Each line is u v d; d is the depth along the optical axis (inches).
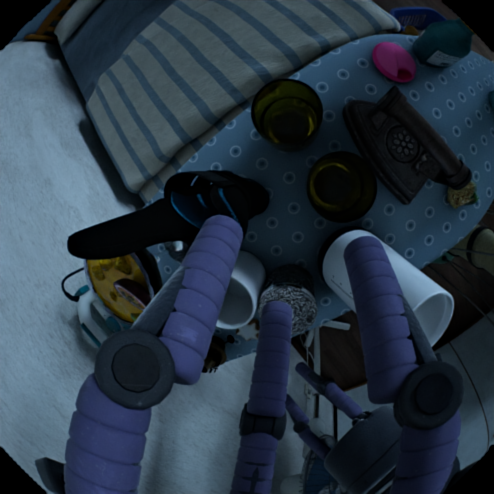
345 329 50.39
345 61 8.56
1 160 14.68
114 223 5.47
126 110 26.10
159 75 23.26
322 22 16.15
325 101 9.77
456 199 8.66
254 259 13.20
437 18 12.91
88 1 16.55
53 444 8.10
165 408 20.25
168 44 21.28
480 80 5.19
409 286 5.74
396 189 9.63
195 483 15.32
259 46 19.35
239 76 21.13
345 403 5.80
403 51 6.67
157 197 14.23
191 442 19.40
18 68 15.88
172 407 21.00
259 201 10.59
